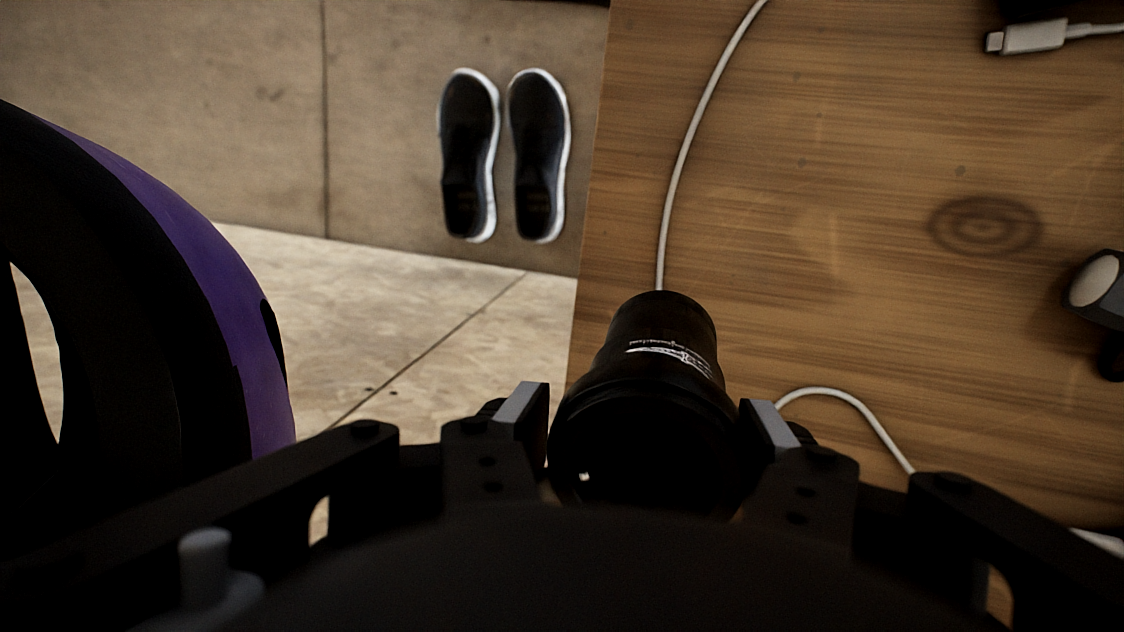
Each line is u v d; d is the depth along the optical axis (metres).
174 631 0.077
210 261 0.199
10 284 0.276
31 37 1.319
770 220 0.359
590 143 1.203
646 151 0.360
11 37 1.325
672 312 0.175
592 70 1.171
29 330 0.722
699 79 0.347
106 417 0.171
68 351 0.270
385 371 0.715
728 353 0.382
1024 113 0.330
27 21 1.312
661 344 0.155
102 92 1.326
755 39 0.338
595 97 1.181
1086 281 0.322
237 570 0.089
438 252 1.304
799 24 0.334
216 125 1.308
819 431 0.385
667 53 0.346
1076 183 0.334
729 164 0.355
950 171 0.340
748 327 0.376
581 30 1.157
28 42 1.323
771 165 0.352
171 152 1.336
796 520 0.083
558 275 1.277
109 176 0.178
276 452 0.108
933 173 0.342
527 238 1.163
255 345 0.207
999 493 0.109
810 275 0.363
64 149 0.173
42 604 0.070
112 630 0.076
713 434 0.132
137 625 0.078
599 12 1.146
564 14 1.156
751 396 0.386
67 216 0.162
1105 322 0.318
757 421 0.141
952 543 0.106
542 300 1.076
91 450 0.281
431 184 1.270
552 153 1.153
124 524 0.085
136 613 0.078
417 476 0.117
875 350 0.368
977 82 0.329
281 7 1.230
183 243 0.190
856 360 0.371
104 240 0.163
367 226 1.313
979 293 0.353
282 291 0.952
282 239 1.273
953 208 0.344
